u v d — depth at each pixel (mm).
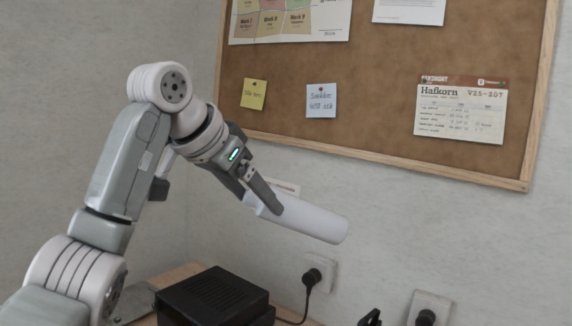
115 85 802
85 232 264
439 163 621
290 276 863
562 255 512
